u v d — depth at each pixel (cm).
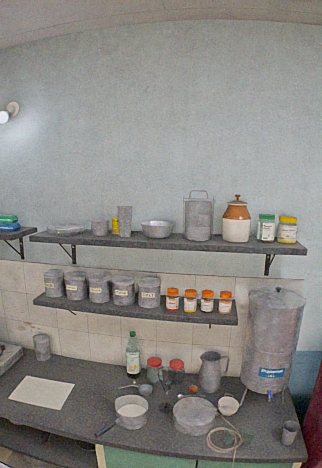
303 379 150.5
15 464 155.2
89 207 153.1
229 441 110.1
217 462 104.5
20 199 159.5
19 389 137.7
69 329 168.5
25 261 166.2
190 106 135.4
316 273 139.2
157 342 160.0
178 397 139.1
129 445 108.5
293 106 127.1
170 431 117.1
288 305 114.4
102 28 134.6
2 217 145.0
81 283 144.1
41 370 156.6
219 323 127.2
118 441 110.4
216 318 127.4
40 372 154.6
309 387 150.8
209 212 128.0
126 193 148.4
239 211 124.2
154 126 140.1
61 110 146.2
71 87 143.1
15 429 149.0
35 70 144.5
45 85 145.1
